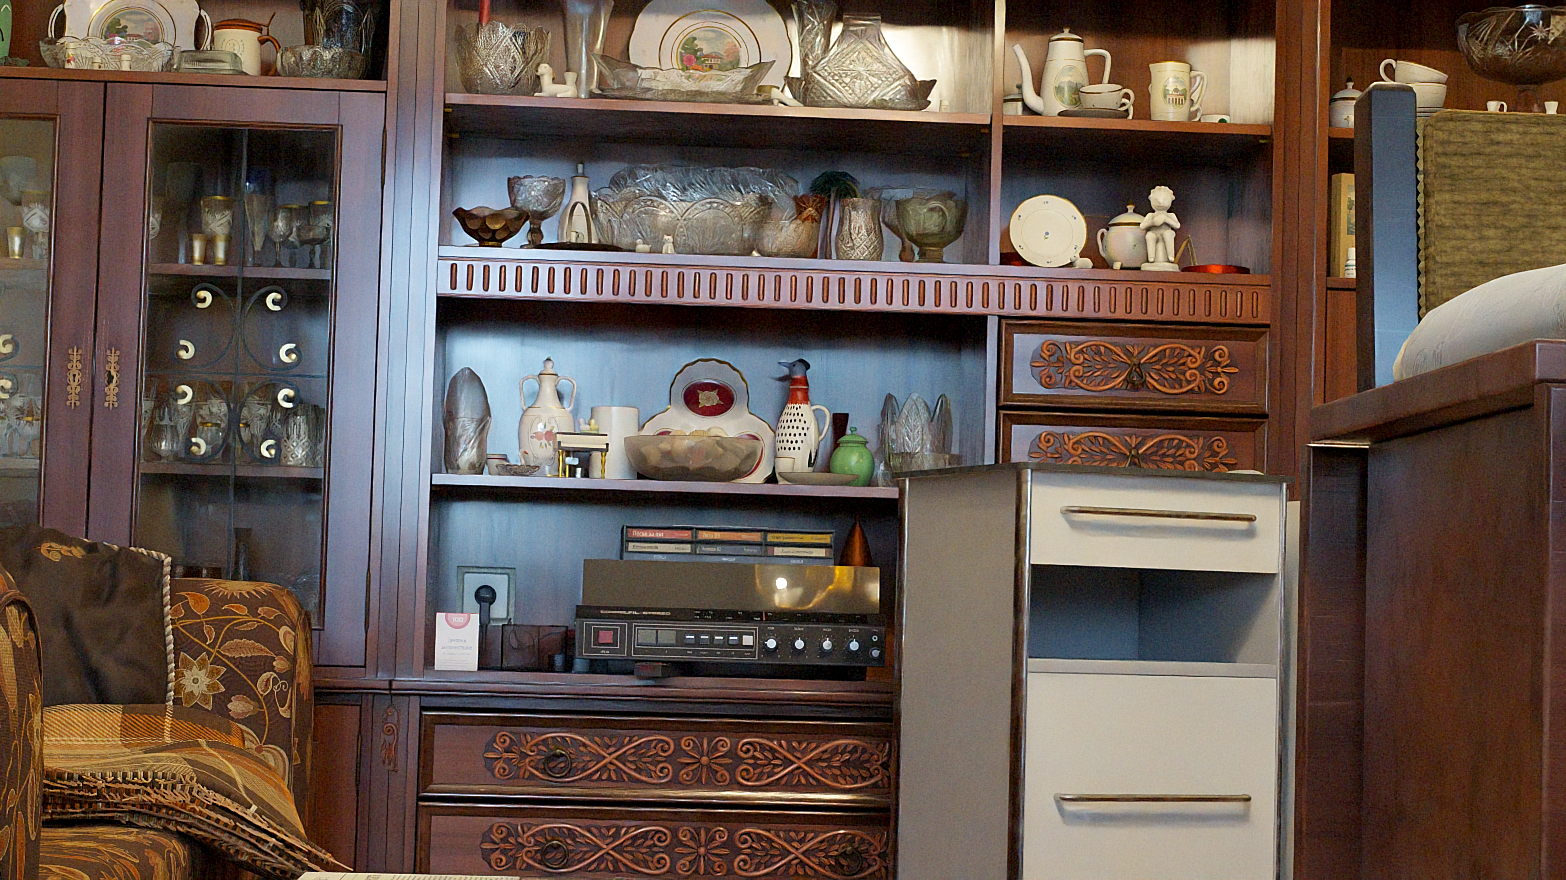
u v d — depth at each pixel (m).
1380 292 2.051
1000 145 4.950
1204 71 5.338
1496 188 2.050
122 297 4.842
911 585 4.484
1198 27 5.342
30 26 5.212
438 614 4.856
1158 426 4.928
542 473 5.030
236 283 4.995
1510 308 1.353
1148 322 5.305
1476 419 1.314
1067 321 4.924
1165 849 4.239
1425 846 1.371
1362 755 1.497
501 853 4.758
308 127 4.873
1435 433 1.376
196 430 5.189
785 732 4.797
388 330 4.866
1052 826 4.167
